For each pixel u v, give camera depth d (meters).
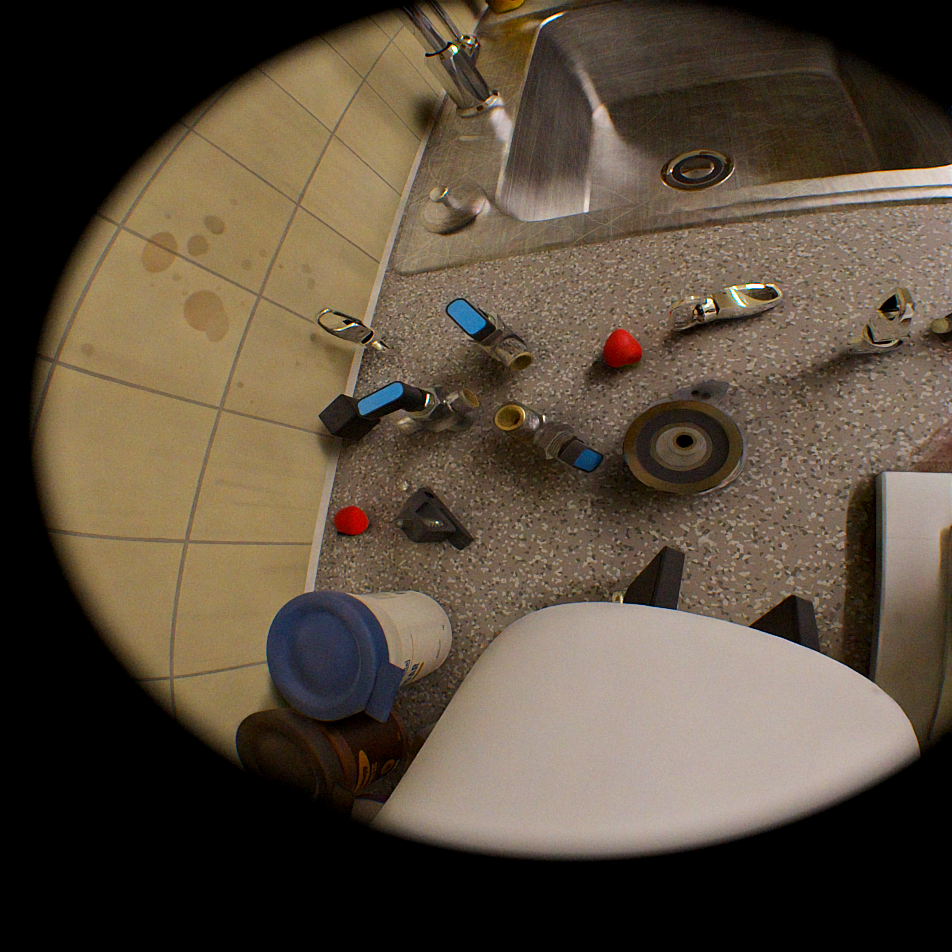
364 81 0.379
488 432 0.318
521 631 0.064
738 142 0.534
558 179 0.513
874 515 0.223
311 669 0.221
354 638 0.219
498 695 0.052
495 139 0.423
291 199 0.321
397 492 0.328
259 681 0.278
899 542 0.202
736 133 0.539
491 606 0.277
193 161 0.245
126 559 0.215
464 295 0.368
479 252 0.373
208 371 0.267
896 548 0.202
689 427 0.239
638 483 0.271
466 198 0.393
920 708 0.174
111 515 0.210
